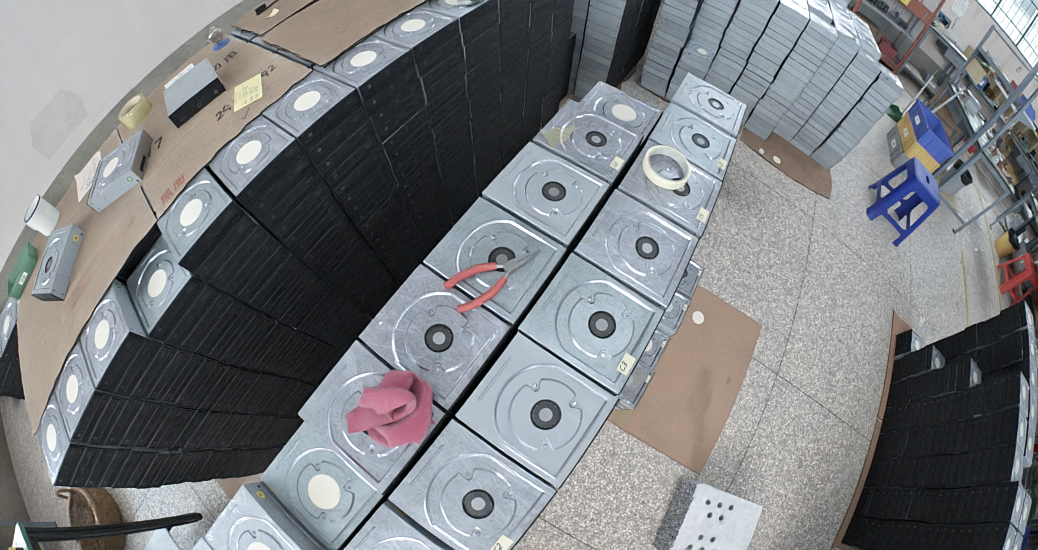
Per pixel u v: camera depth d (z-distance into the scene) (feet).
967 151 6.907
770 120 5.602
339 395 1.490
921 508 1.772
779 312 4.497
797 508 3.186
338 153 2.158
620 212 1.883
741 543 2.765
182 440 1.934
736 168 5.691
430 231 3.931
